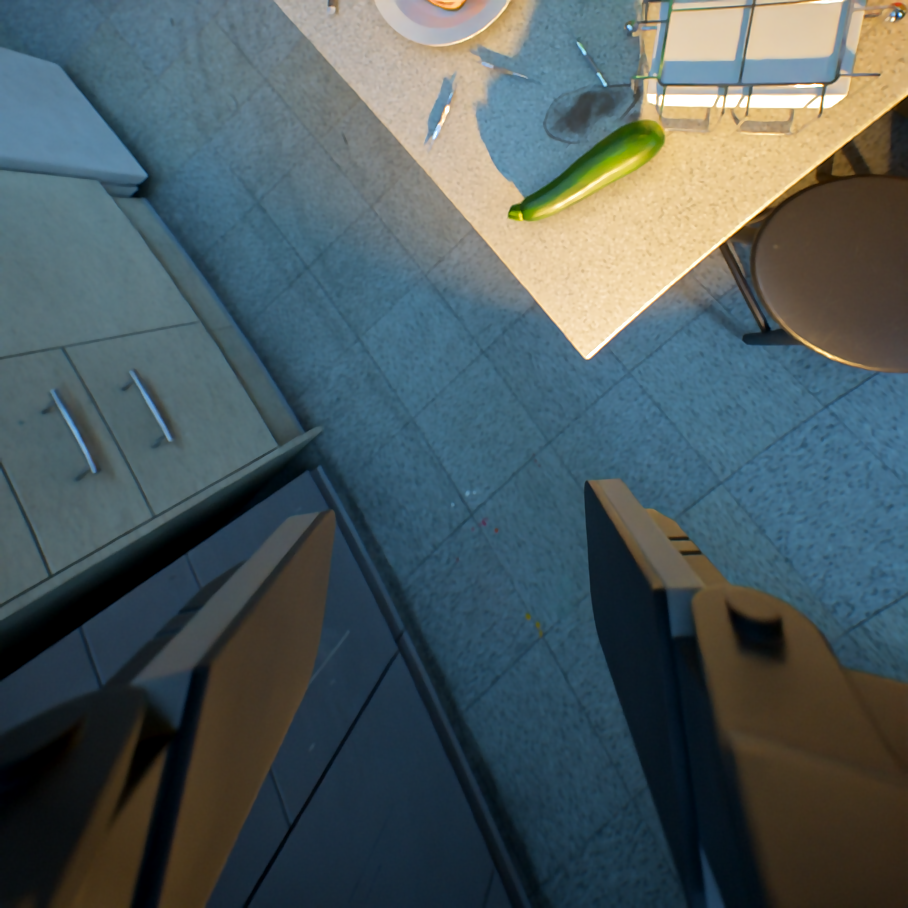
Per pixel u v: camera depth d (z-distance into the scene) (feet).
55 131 5.061
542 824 3.976
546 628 4.044
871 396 3.520
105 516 3.276
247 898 2.900
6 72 5.248
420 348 4.553
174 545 4.175
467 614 4.234
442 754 3.844
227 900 2.793
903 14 1.395
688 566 0.204
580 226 1.734
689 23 1.471
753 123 1.593
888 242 2.295
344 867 3.150
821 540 3.558
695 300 3.865
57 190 4.721
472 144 1.888
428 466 4.436
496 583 4.182
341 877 3.120
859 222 2.328
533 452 4.164
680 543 0.249
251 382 4.815
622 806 3.831
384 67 2.031
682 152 1.649
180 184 5.516
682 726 0.181
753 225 3.787
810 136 1.545
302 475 4.330
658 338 3.926
